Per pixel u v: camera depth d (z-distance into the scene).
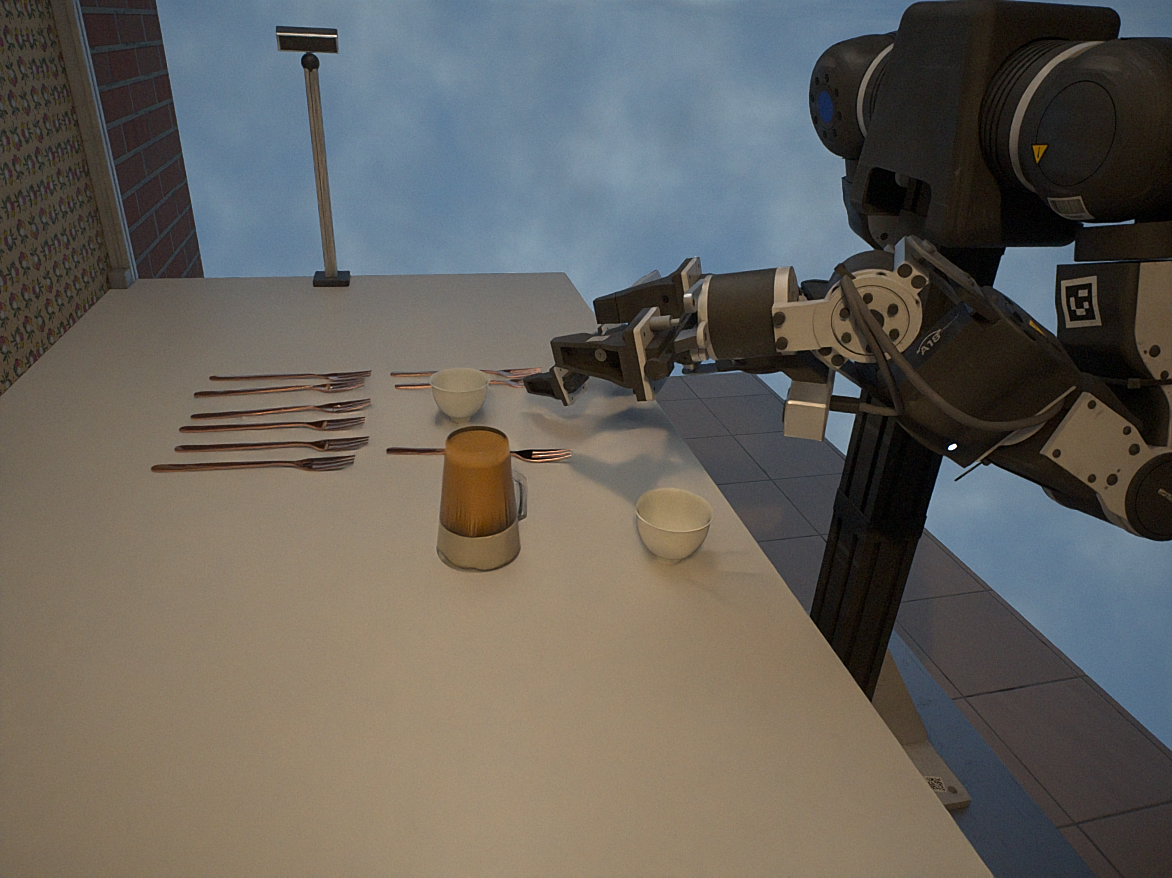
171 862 0.428
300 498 0.757
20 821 0.445
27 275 1.008
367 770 0.486
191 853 0.433
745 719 0.537
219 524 0.712
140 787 0.468
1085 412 0.466
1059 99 0.475
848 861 0.447
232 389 0.968
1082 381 0.474
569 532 0.727
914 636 1.804
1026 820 0.844
